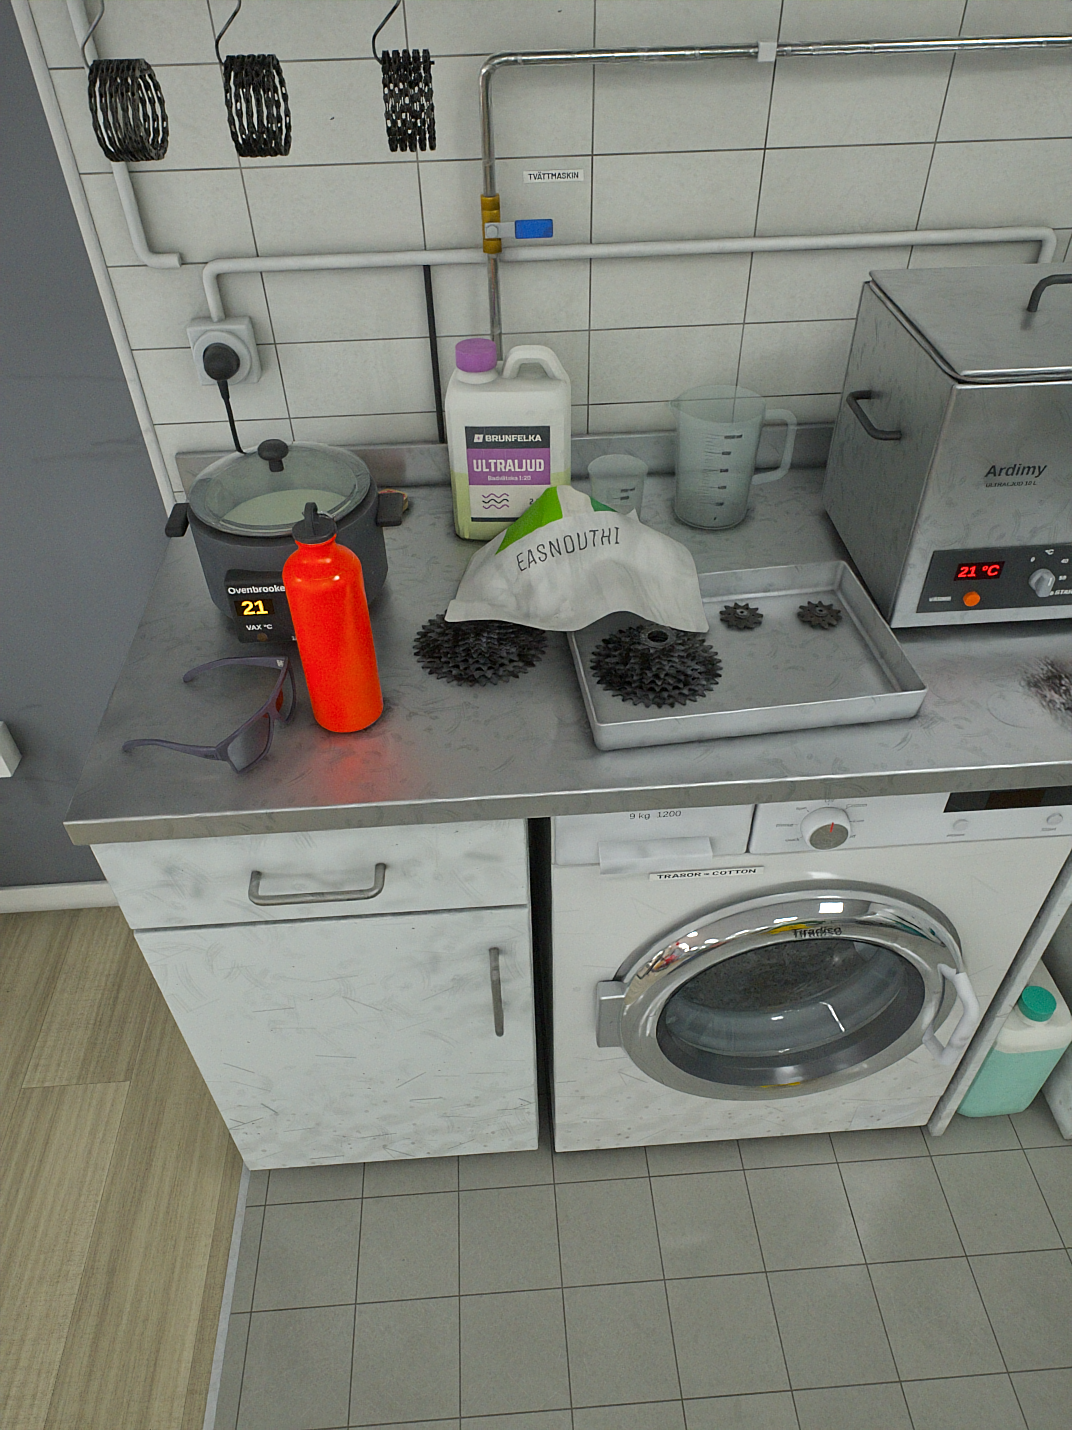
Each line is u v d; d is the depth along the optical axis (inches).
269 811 37.37
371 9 41.06
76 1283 58.25
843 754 38.95
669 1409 53.03
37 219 45.76
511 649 43.30
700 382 52.76
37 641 61.50
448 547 50.38
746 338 51.33
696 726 38.91
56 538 56.81
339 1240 59.60
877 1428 52.25
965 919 48.39
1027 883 46.76
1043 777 38.89
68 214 45.70
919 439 39.70
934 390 38.13
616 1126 60.77
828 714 39.47
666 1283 57.55
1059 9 42.62
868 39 41.85
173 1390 54.20
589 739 39.83
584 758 39.04
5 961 74.77
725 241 47.45
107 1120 65.50
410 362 51.02
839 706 39.21
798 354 52.08
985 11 42.50
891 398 42.18
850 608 45.54
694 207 46.96
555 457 47.53
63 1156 63.79
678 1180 61.84
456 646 43.27
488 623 43.08
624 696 41.37
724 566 48.69
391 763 39.03
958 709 40.76
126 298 48.03
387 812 37.79
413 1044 50.54
